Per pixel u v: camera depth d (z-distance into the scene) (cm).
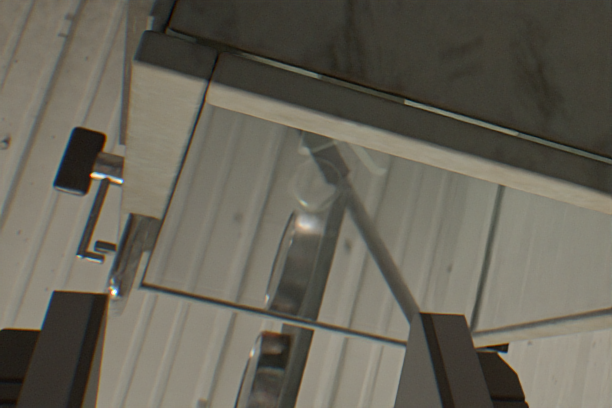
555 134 35.9
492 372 15.3
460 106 34.9
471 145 34.7
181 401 211.0
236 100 33.1
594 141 36.3
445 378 14.3
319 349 223.0
